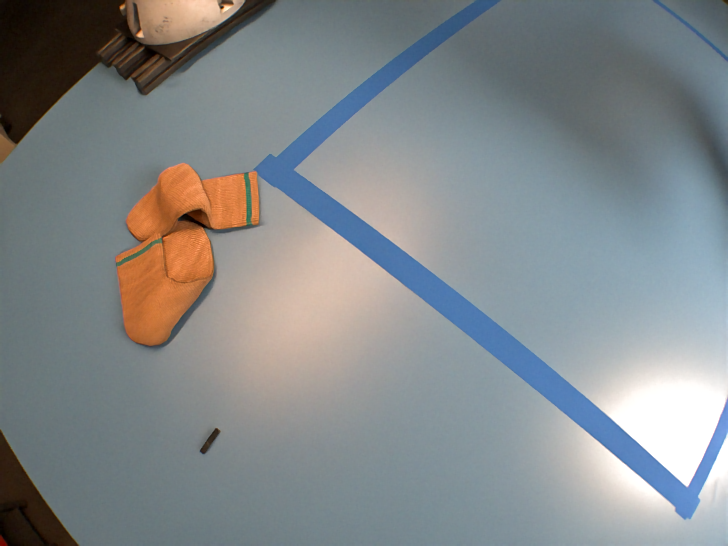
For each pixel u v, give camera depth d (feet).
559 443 1.180
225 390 1.240
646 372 1.236
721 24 1.993
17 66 5.079
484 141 1.497
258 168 1.464
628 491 1.117
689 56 1.771
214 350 1.276
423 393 1.236
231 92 1.583
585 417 1.200
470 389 1.238
